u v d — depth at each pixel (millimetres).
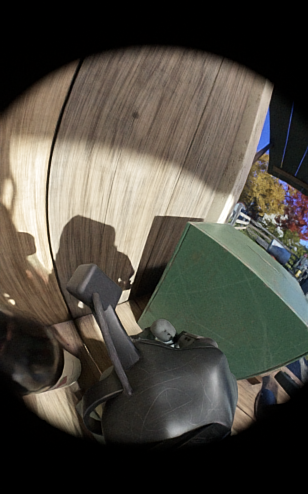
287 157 431
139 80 51
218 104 106
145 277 299
